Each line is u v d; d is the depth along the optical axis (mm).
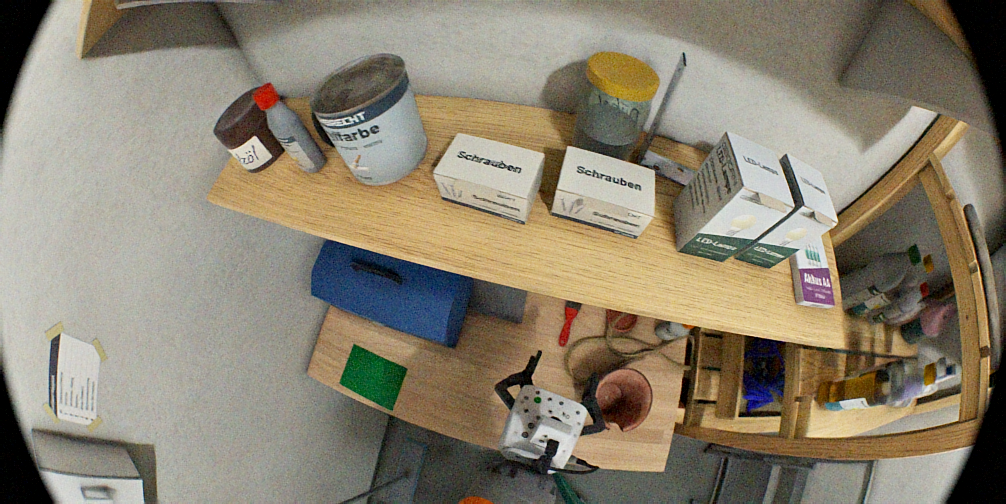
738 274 253
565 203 261
